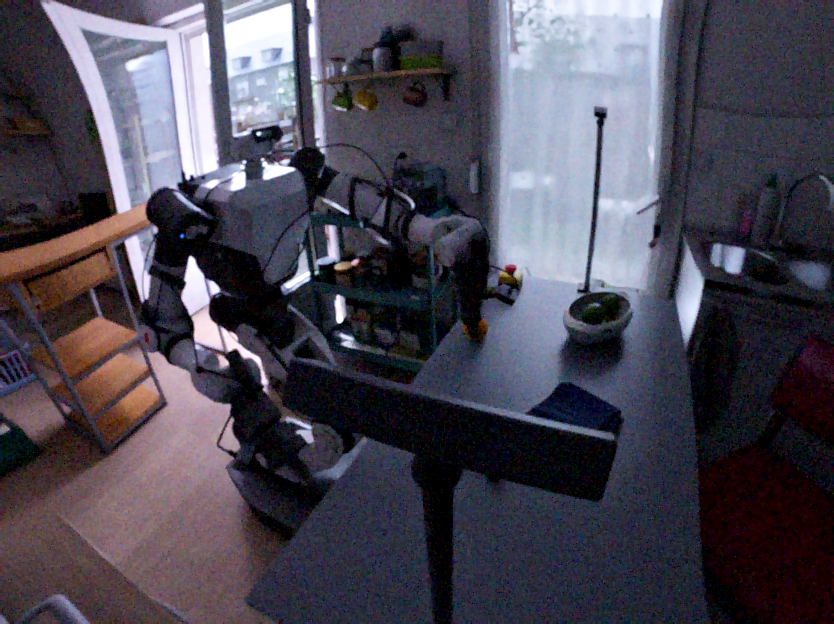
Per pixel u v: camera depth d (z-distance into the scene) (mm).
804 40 1163
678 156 1519
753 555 774
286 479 1462
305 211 1042
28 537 462
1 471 1560
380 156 2119
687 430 799
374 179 2195
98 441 1730
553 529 636
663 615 470
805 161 1291
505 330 1195
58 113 3269
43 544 452
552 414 850
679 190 1579
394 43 1799
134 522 1374
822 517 841
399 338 2389
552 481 171
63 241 1626
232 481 1634
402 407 201
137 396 2013
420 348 2295
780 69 1212
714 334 1235
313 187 1110
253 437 796
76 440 1757
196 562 1257
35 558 438
